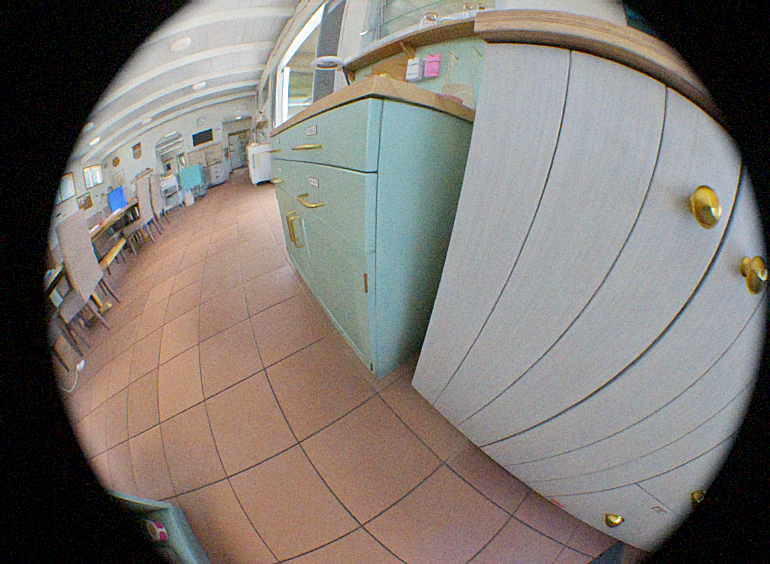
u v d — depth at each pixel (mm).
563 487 231
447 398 462
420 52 385
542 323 212
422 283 512
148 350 473
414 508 360
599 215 122
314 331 819
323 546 219
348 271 432
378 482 419
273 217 1763
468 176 212
